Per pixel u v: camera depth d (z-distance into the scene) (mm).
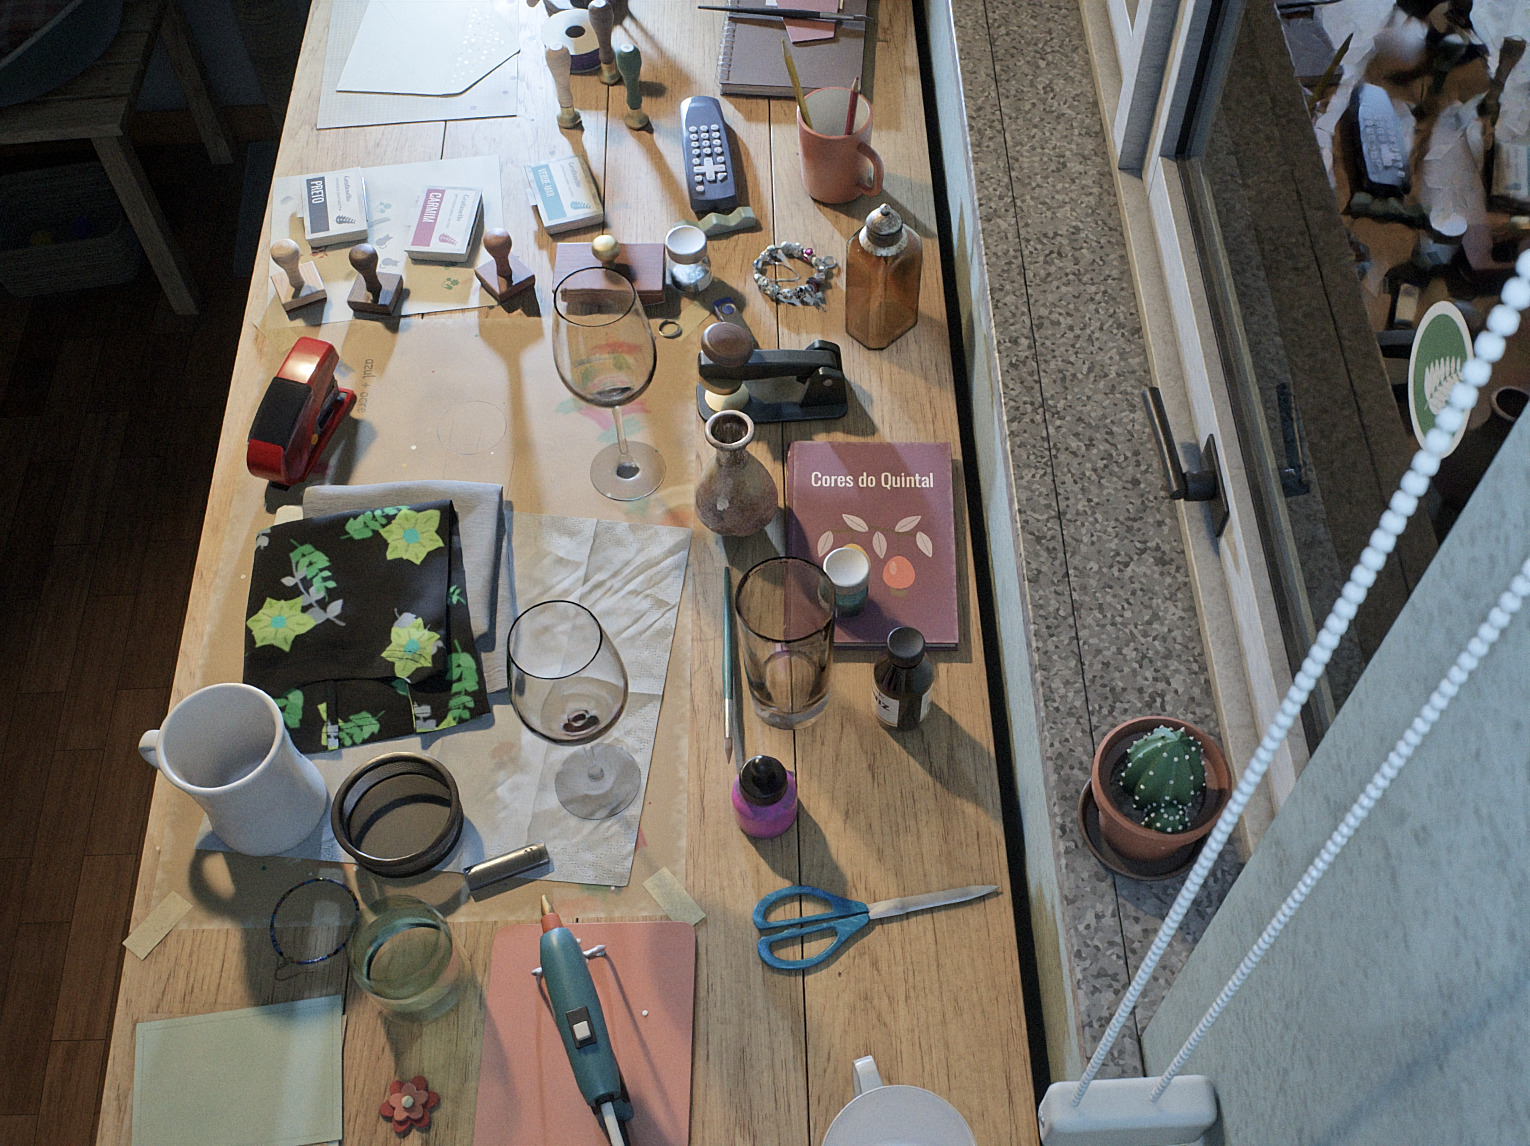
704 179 1515
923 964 1143
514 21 1656
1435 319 654
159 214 2257
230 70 2499
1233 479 923
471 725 1229
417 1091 1079
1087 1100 657
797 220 1521
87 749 2032
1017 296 1073
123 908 1924
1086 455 1005
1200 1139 697
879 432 1392
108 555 2186
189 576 2172
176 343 2385
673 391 1407
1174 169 1054
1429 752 427
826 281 1482
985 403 1331
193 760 1121
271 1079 1082
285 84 2274
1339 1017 508
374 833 1174
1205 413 967
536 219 1511
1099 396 1030
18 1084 1807
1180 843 804
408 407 1388
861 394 1413
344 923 1144
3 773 2010
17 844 1961
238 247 2458
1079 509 983
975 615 1297
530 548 1315
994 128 1157
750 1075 1098
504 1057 1095
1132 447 1010
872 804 1206
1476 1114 405
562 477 1355
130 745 2037
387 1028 1107
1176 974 830
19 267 2362
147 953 1127
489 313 1448
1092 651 930
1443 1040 425
